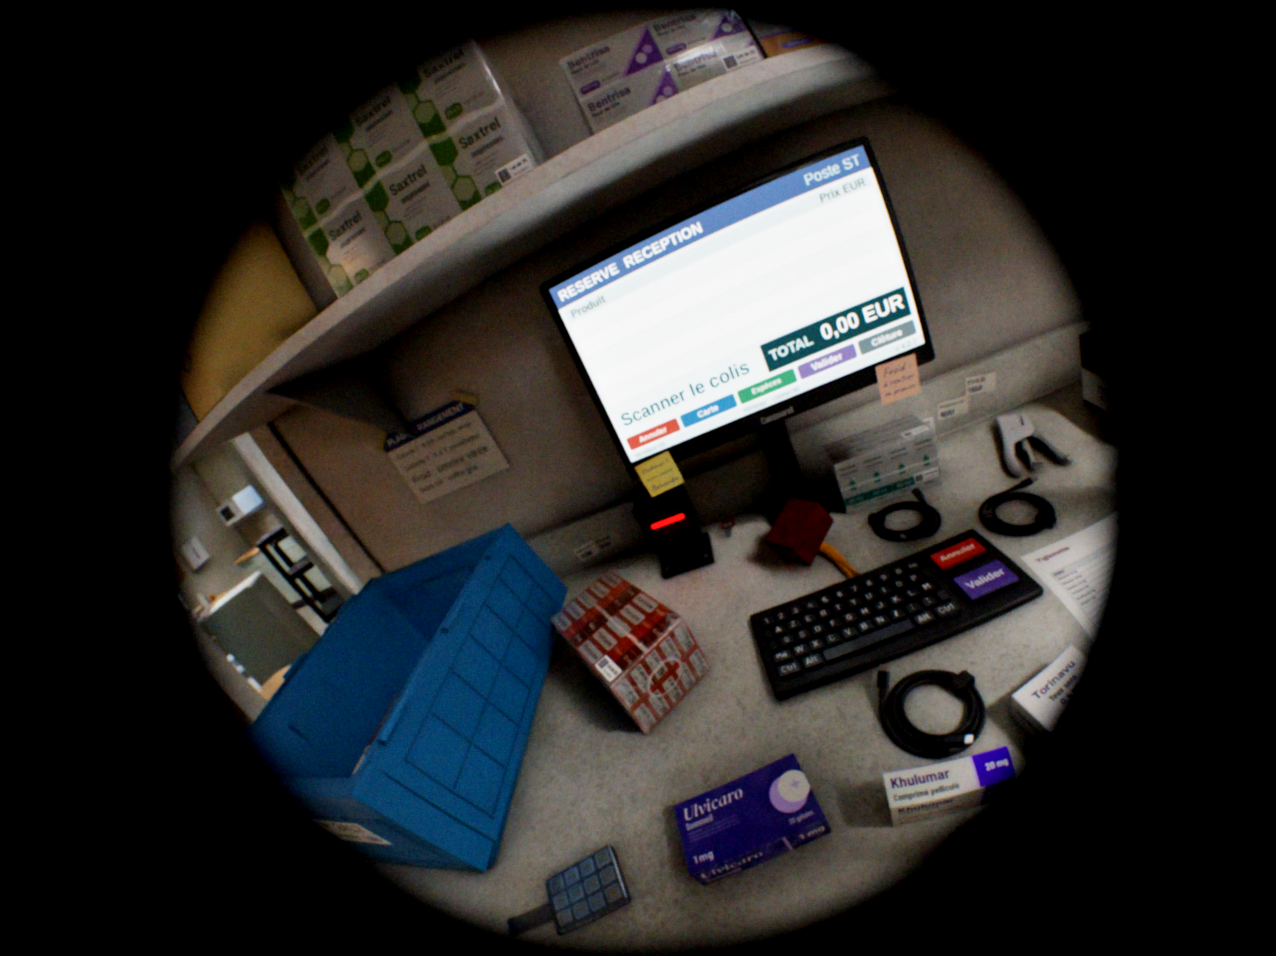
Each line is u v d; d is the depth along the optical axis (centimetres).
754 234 44.3
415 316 59.7
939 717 33.4
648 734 45.5
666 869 32.4
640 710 44.4
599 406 52.7
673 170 49.6
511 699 46.0
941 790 25.5
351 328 45.8
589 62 33.3
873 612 44.8
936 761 30.5
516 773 46.6
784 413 51.0
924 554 48.0
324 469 78.6
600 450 74.4
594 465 75.8
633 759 43.5
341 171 37.4
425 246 37.4
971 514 50.9
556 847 37.8
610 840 36.6
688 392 51.0
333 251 40.9
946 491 56.6
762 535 67.2
